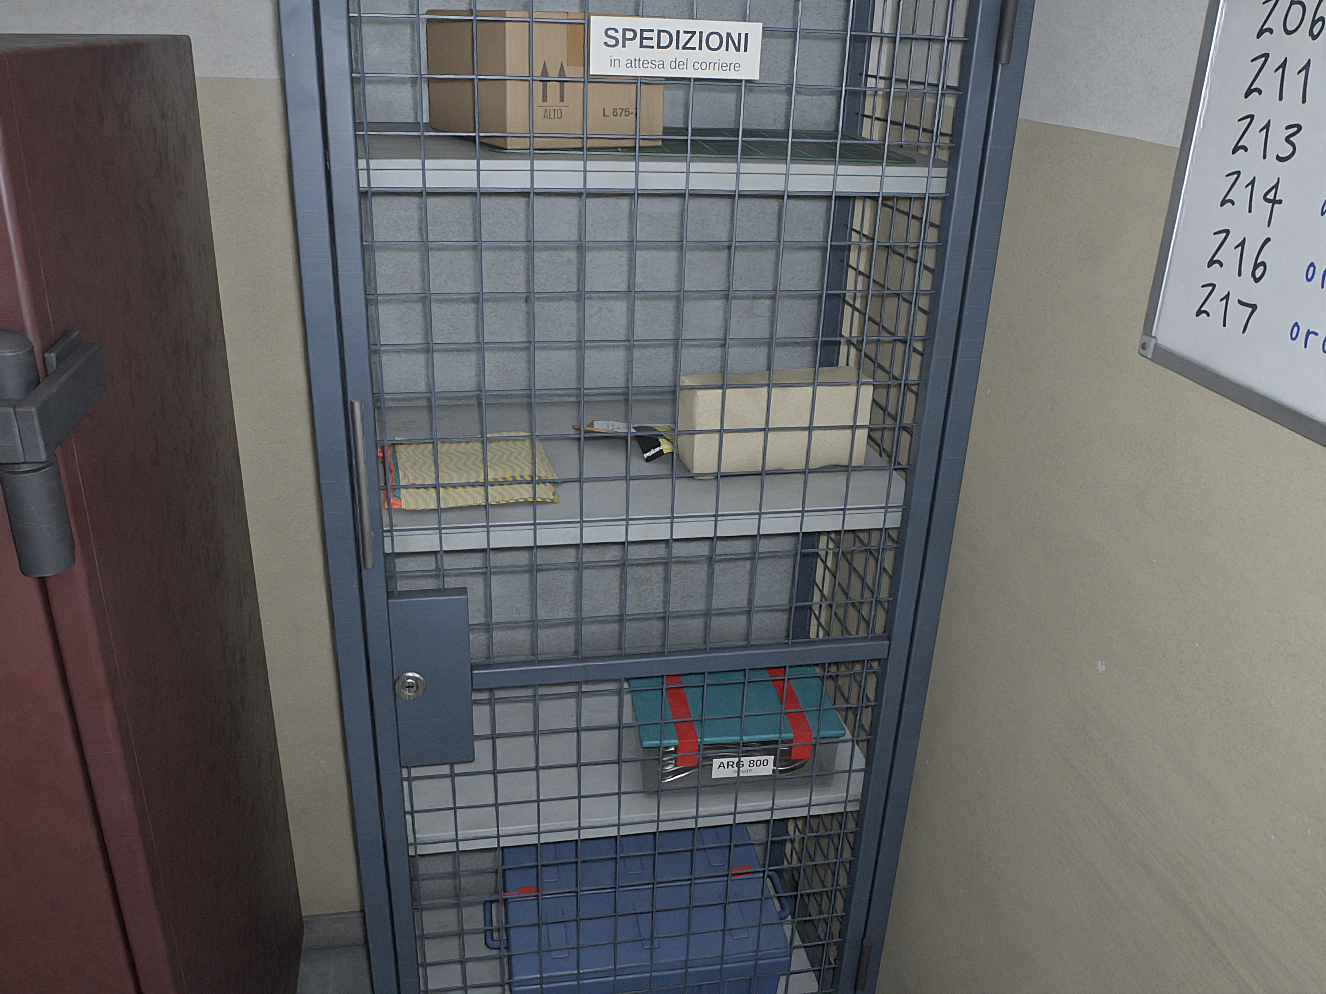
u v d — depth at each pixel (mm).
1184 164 867
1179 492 915
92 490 871
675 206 1473
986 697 1274
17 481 759
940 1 1303
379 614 1156
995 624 1245
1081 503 1062
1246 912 849
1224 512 860
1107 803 1037
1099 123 1000
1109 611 1023
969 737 1321
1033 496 1151
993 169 1082
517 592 1668
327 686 1703
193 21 1296
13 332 736
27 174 752
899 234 1459
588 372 1546
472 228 1434
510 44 1031
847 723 1741
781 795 1421
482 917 1847
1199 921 906
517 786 1418
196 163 1294
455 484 1126
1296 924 795
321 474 1079
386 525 1158
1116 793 1022
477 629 1681
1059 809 1123
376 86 1341
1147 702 970
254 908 1440
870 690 1637
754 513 1207
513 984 1466
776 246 1523
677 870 1664
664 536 1219
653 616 1732
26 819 920
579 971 1439
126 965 1005
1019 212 1151
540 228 1451
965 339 1153
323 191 971
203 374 1296
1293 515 787
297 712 1712
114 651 910
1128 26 948
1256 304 801
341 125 953
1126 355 979
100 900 968
